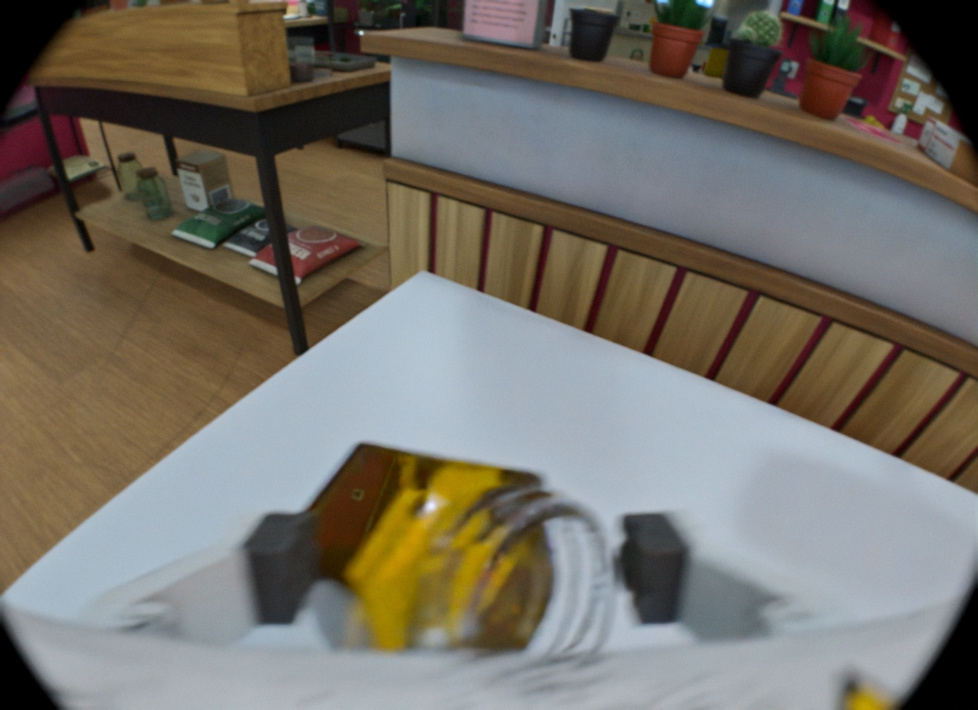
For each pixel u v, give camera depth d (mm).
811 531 336
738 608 76
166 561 278
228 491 321
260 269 1761
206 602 77
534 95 612
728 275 604
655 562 85
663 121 558
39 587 250
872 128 485
